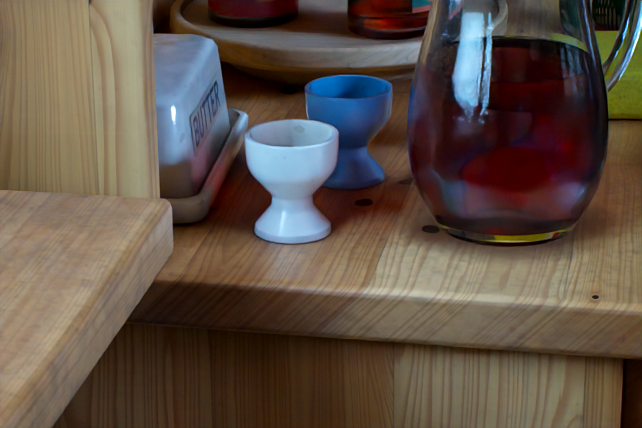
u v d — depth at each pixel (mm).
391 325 920
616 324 892
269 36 1237
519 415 933
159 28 1384
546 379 923
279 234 975
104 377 981
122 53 918
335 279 929
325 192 1046
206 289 937
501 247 962
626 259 942
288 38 1231
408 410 946
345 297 920
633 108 1144
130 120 929
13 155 950
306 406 959
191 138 1024
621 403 945
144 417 984
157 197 954
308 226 977
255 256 961
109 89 926
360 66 1185
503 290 910
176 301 943
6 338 745
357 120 1031
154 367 972
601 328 894
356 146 1048
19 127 944
